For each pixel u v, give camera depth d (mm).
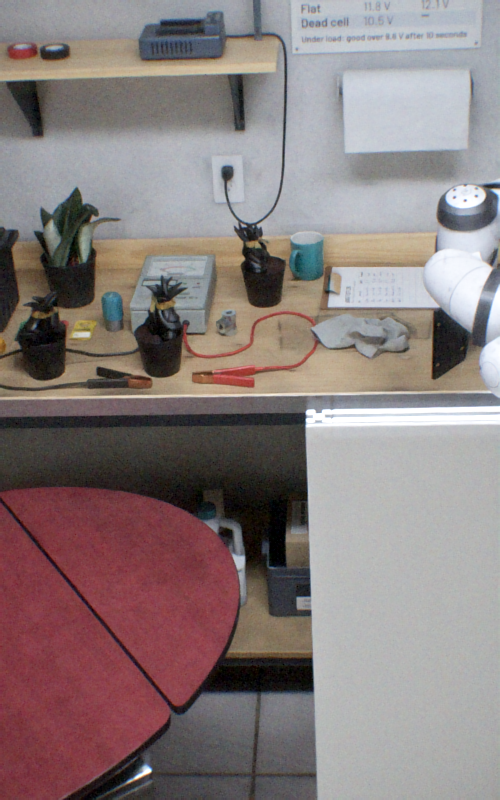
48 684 2063
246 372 2600
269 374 2607
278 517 3223
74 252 2939
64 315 2887
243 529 3343
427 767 1161
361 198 2983
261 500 3447
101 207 3029
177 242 3043
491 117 2866
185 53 2624
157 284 2590
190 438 3355
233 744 2933
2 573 2320
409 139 2767
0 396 2581
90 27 2809
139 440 3367
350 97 2729
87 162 2973
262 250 2813
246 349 2705
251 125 2905
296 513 3064
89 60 2670
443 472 994
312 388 2549
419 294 2881
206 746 2932
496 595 1054
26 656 2123
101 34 2816
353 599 1064
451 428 972
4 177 3003
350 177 2958
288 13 2771
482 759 1153
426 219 3001
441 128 2751
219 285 2983
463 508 1010
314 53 2809
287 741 2933
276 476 3404
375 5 2748
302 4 2755
